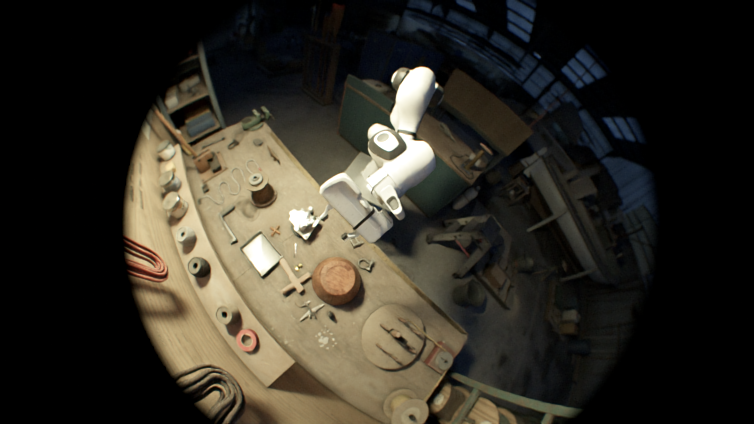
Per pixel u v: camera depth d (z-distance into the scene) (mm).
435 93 524
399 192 386
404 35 2640
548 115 5588
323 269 673
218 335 284
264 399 235
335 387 570
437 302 1880
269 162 930
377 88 1688
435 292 1928
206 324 268
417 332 700
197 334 213
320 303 730
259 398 226
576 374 2031
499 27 5480
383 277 898
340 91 3150
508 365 1776
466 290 1747
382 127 782
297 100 2569
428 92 422
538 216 4000
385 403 578
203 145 772
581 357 2314
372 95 1630
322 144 2289
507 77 8019
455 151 1761
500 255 2495
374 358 653
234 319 311
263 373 300
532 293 2578
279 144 1011
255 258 692
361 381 621
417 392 664
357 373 635
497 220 1716
